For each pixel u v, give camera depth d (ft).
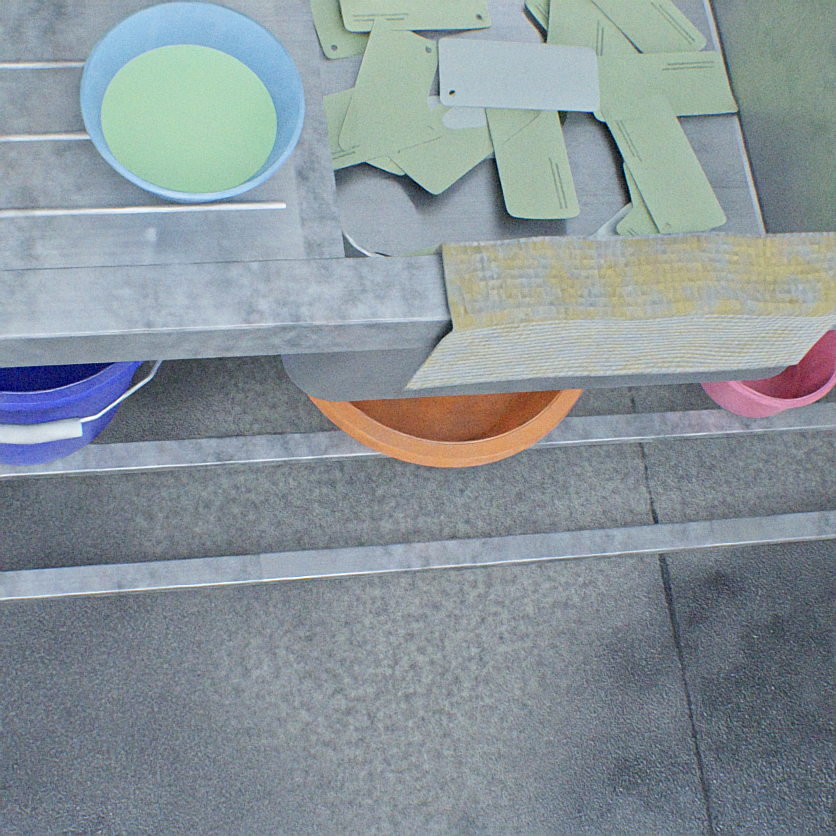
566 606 6.389
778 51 4.665
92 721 5.869
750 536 6.104
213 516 6.235
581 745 6.201
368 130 4.617
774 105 4.712
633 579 6.486
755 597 6.563
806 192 4.560
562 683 6.274
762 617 6.538
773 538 6.120
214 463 5.791
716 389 6.167
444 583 6.324
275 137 3.525
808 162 4.537
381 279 3.578
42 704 5.854
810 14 4.467
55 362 3.517
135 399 6.339
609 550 5.971
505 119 4.752
